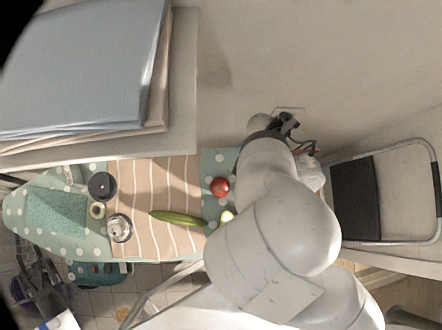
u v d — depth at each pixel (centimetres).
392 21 28.7
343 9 27.5
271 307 16.4
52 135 16.9
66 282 130.9
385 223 93.4
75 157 20.2
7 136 14.7
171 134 23.0
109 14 17.4
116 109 17.0
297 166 82.2
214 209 79.8
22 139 16.1
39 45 15.0
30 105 14.6
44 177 65.2
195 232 77.2
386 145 90.5
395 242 81.3
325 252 14.7
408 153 78.9
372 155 99.9
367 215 96.5
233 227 17.1
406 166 80.5
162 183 76.6
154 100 20.4
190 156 79.9
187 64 24.3
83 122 16.2
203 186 79.8
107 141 21.3
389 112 70.7
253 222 16.1
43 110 15.0
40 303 32.1
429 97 57.0
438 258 64.8
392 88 53.3
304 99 60.2
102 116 16.6
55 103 15.4
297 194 16.0
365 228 97.4
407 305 197.2
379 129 89.8
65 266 132.8
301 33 33.8
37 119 14.8
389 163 89.7
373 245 101.1
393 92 55.6
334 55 40.2
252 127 46.3
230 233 16.9
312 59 41.7
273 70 45.3
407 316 169.7
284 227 14.8
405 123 78.6
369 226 95.5
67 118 15.7
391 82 50.1
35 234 61.5
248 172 24.3
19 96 14.2
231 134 84.6
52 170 66.5
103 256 68.4
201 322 83.6
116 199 71.9
